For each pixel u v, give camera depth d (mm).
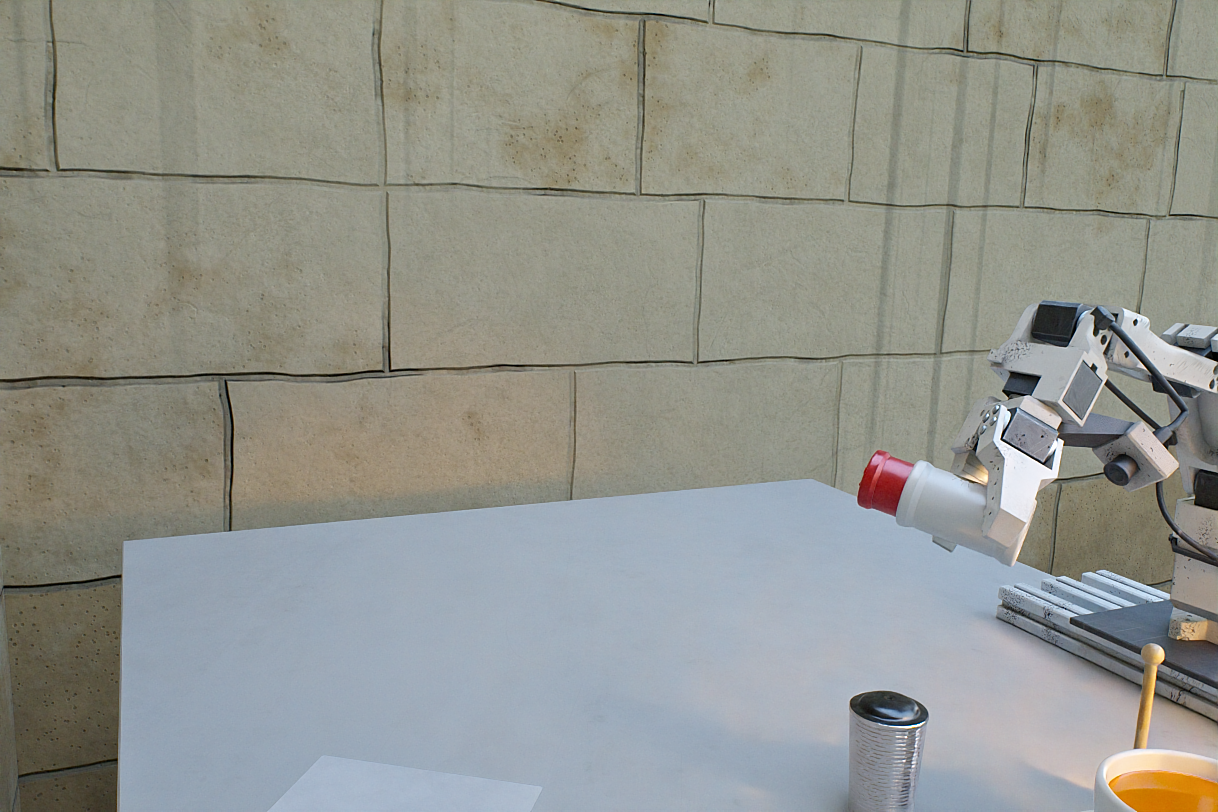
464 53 1553
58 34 1335
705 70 1721
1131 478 654
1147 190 2192
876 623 924
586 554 1091
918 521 621
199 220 1442
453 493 1666
